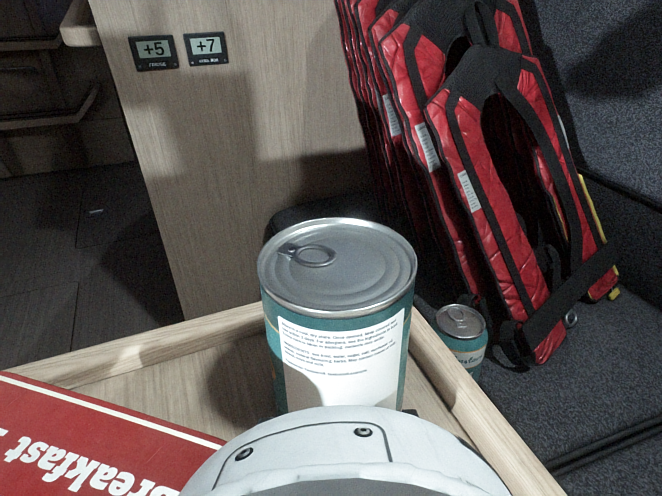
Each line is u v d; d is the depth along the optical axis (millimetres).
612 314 734
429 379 315
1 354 1306
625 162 787
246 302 1196
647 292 794
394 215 881
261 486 52
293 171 1044
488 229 619
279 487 50
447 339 501
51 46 2071
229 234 1069
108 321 1402
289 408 261
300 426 92
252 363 328
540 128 705
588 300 748
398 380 257
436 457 84
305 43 907
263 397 304
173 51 826
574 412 594
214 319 340
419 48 614
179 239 1028
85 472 185
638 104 753
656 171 744
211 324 337
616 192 817
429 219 698
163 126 889
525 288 644
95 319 1411
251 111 937
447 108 596
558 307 677
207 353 336
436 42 636
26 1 2108
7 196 2083
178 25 813
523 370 643
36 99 2148
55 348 1318
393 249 251
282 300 211
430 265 757
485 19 681
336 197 1097
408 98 600
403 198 773
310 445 84
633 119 764
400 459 80
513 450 253
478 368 524
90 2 754
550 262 693
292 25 881
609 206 829
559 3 862
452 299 766
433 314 740
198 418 292
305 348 222
